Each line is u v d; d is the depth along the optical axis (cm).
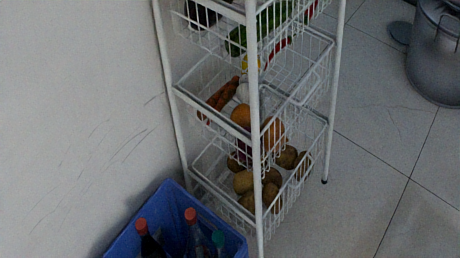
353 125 156.7
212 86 118.8
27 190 73.6
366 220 131.2
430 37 149.5
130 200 104.0
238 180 122.6
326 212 133.8
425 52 154.8
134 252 105.0
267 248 126.7
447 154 146.5
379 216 131.9
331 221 131.6
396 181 140.1
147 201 104.1
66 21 69.3
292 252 125.5
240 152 95.8
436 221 129.5
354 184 140.0
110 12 77.7
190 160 122.3
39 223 79.0
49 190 78.9
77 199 87.1
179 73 103.9
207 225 107.0
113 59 83.0
